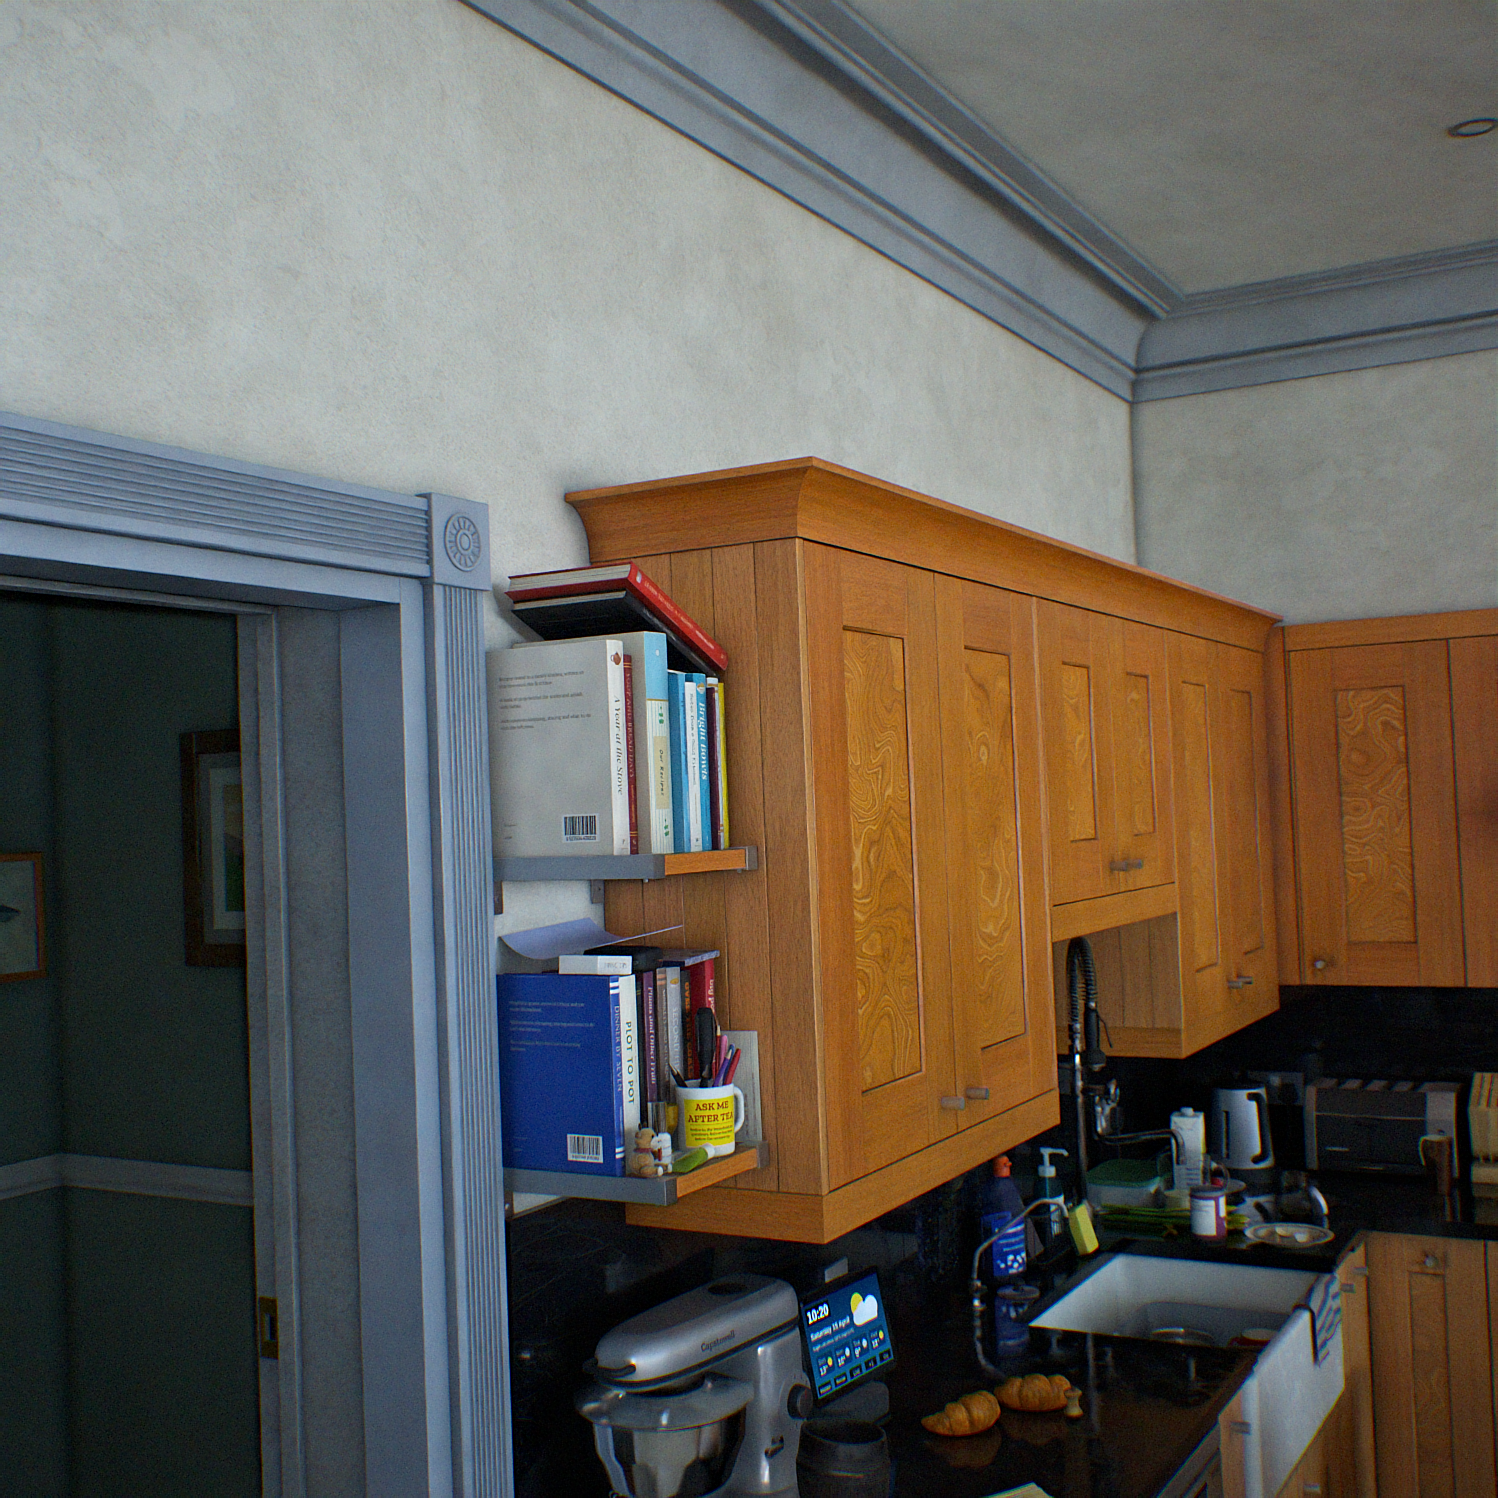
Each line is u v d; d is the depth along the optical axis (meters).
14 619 3.673
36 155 1.735
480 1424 2.196
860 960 2.496
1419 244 4.232
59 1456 3.662
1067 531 4.395
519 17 2.437
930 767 2.728
